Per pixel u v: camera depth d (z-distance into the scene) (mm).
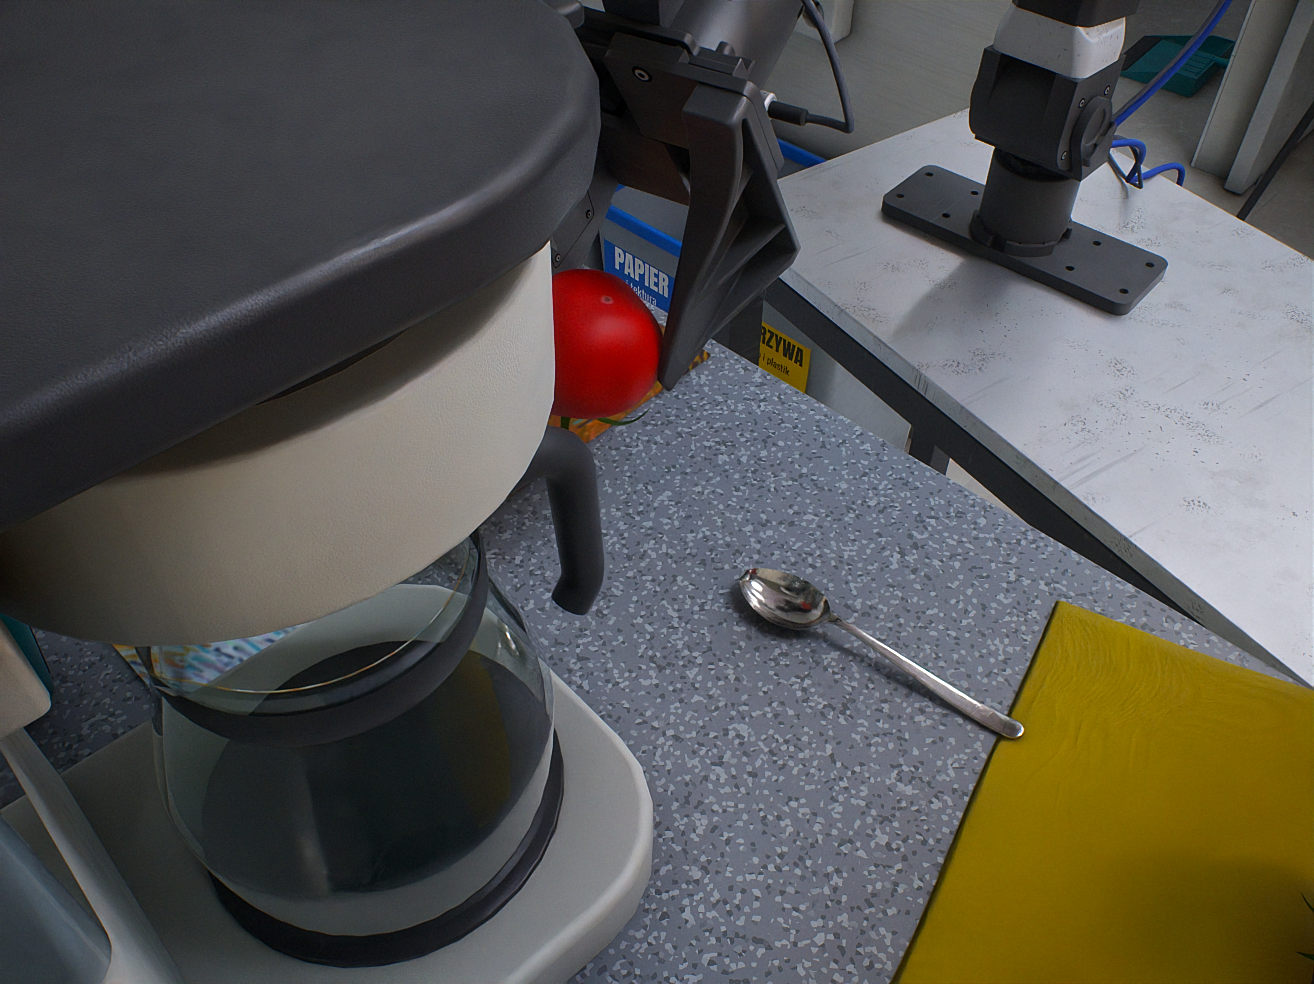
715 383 638
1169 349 752
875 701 495
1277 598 610
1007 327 769
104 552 207
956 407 721
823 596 522
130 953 257
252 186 186
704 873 442
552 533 563
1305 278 804
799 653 513
